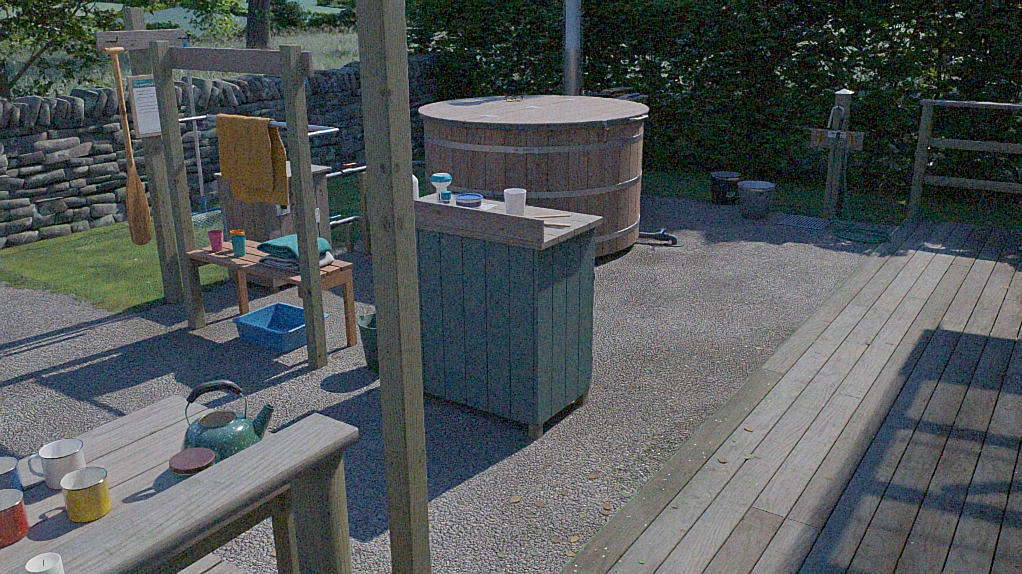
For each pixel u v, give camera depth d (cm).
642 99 773.4
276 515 197.5
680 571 271.4
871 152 787.9
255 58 398.7
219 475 147.2
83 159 682.4
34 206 653.6
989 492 313.0
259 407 384.3
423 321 372.3
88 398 394.6
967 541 285.0
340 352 443.7
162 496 141.1
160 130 488.4
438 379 376.7
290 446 156.6
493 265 341.3
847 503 307.0
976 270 565.8
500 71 960.9
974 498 309.3
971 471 326.9
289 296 528.8
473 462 336.8
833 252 609.0
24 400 393.3
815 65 805.7
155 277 567.0
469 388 367.3
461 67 987.4
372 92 173.3
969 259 589.6
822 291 528.6
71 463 183.5
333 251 616.8
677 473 327.5
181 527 132.9
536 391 346.4
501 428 363.3
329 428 163.1
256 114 822.1
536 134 545.4
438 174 386.8
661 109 875.4
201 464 171.9
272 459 152.2
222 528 181.7
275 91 834.8
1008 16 698.8
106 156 698.4
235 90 796.3
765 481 321.5
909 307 499.8
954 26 712.0
